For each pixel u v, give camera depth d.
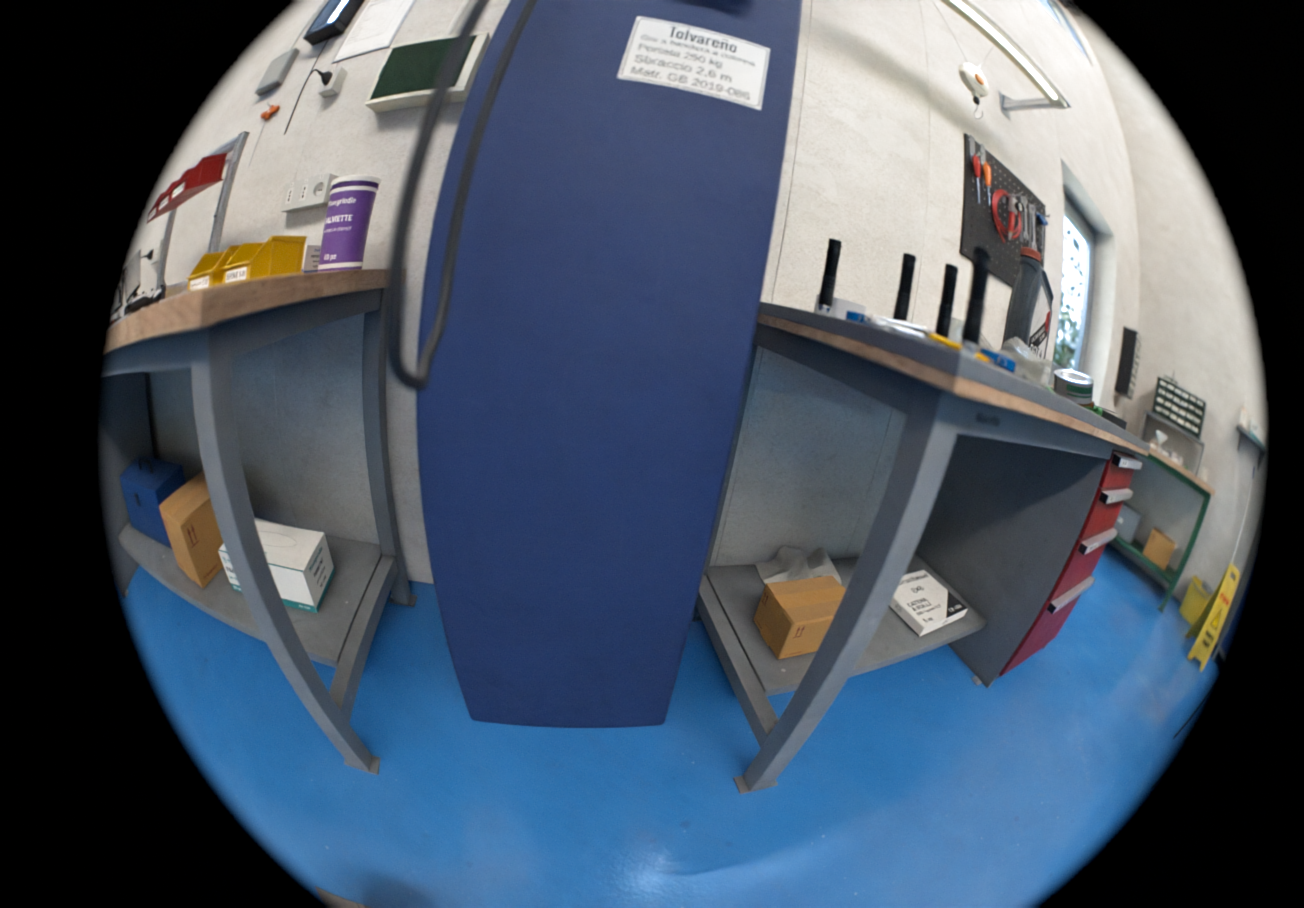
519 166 0.434
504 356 0.518
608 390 0.568
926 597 1.123
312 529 0.965
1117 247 1.471
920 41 0.834
